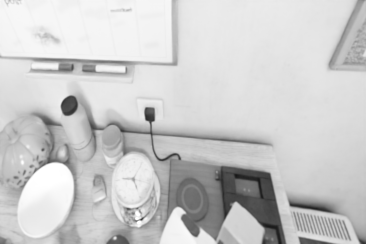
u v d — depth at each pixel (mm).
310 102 642
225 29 555
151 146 765
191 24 561
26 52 676
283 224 593
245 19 533
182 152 742
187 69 641
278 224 562
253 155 716
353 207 906
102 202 665
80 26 596
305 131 709
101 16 570
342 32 517
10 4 590
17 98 830
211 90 671
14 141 683
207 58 610
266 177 635
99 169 729
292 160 797
